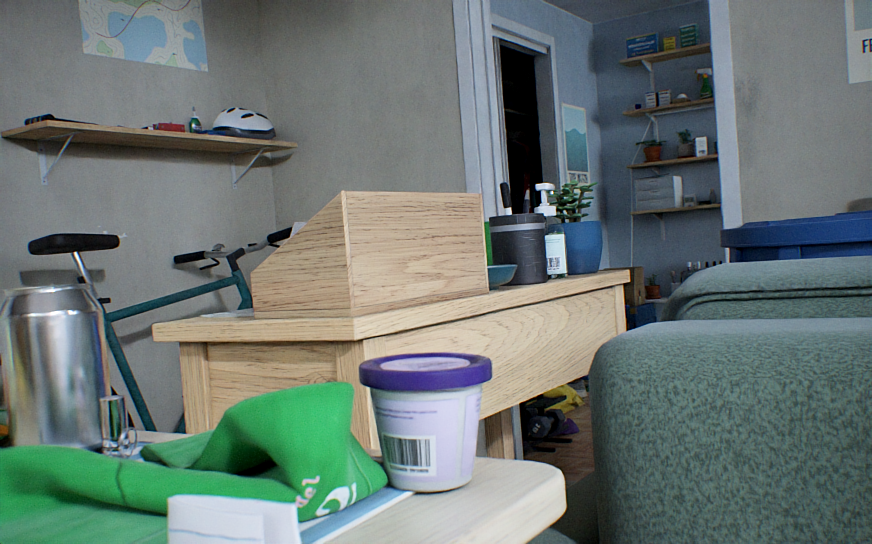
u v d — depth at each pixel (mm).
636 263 5767
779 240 1512
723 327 697
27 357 552
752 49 2559
